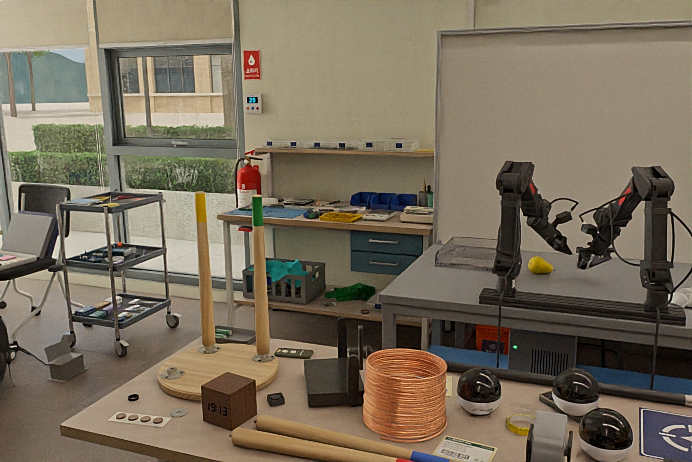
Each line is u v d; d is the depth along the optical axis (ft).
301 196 13.288
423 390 4.300
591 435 4.026
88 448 8.717
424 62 11.820
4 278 11.559
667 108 8.385
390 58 12.033
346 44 12.284
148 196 12.505
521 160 9.187
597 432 4.005
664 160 8.522
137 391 5.128
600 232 7.539
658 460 4.110
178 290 14.931
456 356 9.634
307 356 5.689
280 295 12.542
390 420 4.345
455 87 9.314
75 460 8.440
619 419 4.029
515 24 11.125
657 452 4.190
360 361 5.317
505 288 7.005
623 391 4.908
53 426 9.295
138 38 13.857
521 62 8.919
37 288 15.705
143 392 5.110
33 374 10.991
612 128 8.671
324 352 5.831
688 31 8.125
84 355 11.744
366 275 13.119
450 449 4.254
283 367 5.531
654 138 8.511
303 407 4.841
